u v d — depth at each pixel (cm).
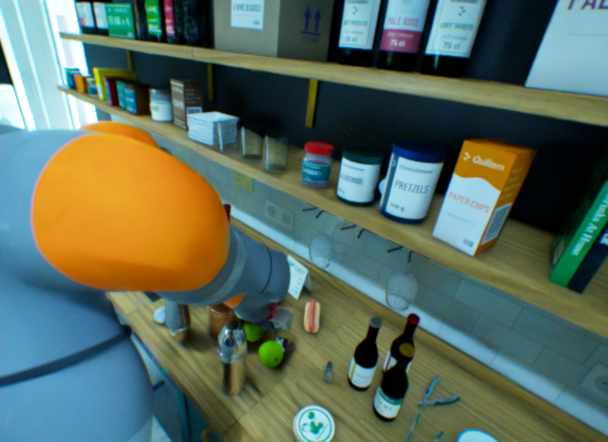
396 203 64.5
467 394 85.5
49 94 314.1
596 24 41.4
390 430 75.2
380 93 87.0
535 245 62.8
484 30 67.7
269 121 118.7
